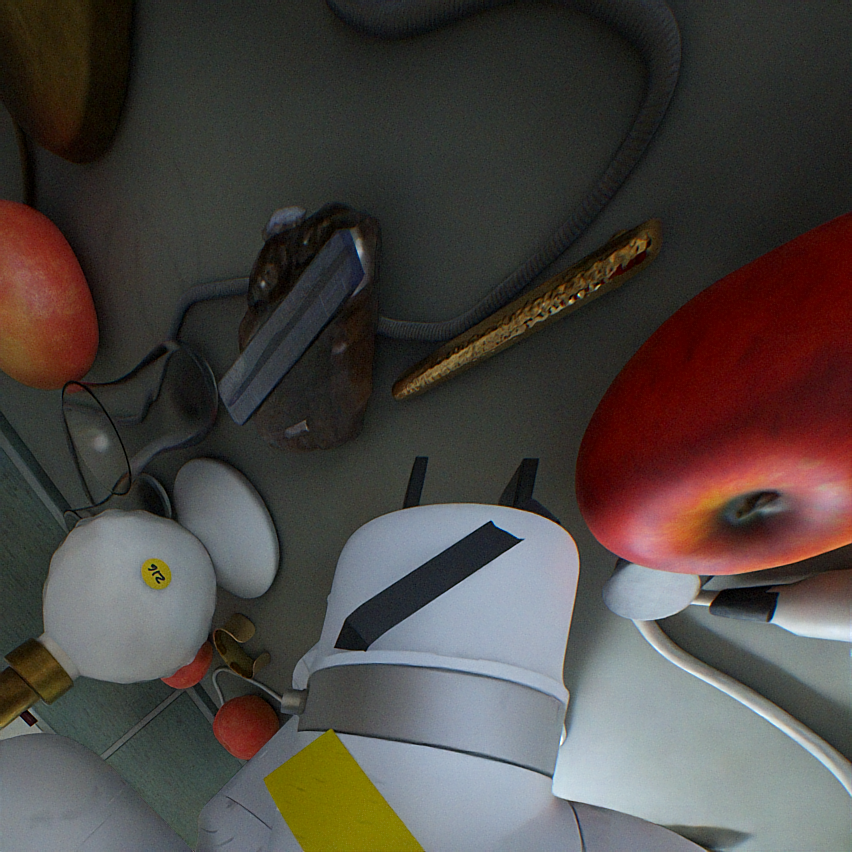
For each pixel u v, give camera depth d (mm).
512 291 135
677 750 202
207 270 204
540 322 129
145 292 237
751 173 99
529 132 116
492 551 111
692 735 193
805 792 177
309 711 128
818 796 174
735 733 180
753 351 83
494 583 111
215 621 454
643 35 95
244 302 202
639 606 149
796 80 89
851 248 76
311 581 303
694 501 97
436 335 156
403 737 102
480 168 126
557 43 105
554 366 143
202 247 198
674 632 171
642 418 98
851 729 153
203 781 679
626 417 102
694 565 111
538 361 145
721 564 108
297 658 388
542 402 152
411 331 160
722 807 206
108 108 177
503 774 98
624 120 105
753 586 146
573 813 100
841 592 123
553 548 113
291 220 147
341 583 136
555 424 153
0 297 229
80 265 256
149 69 166
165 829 187
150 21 156
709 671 168
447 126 125
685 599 139
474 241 137
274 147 156
